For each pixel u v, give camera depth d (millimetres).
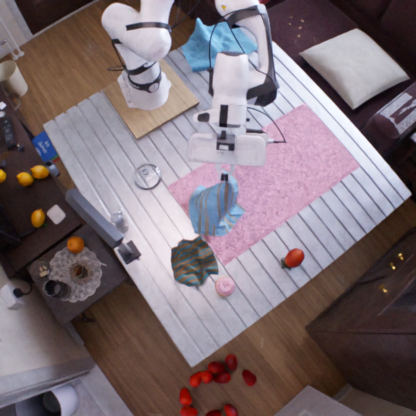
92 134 1305
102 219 775
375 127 1537
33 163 1568
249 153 894
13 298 1239
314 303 1833
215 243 1180
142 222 1202
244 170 1264
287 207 1224
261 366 1729
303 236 1197
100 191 1234
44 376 1135
